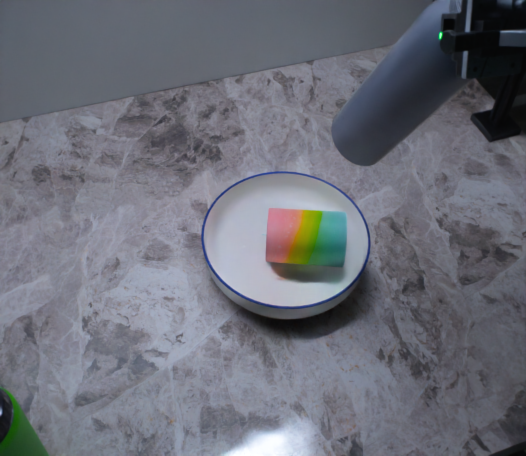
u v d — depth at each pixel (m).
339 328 0.750
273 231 0.744
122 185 0.897
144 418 0.671
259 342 0.735
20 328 0.740
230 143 0.961
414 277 0.802
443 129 0.994
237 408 0.681
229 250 0.808
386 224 0.860
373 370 0.715
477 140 0.979
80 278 0.789
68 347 0.725
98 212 0.862
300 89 1.053
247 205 0.854
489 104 1.039
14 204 0.868
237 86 1.055
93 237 0.833
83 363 0.712
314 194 0.857
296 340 0.738
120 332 0.740
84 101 1.006
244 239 0.823
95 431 0.661
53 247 0.820
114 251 0.818
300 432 0.665
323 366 0.717
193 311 0.761
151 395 0.689
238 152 0.948
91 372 0.705
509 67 0.380
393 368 0.717
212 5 0.963
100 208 0.867
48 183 0.896
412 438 0.664
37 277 0.789
